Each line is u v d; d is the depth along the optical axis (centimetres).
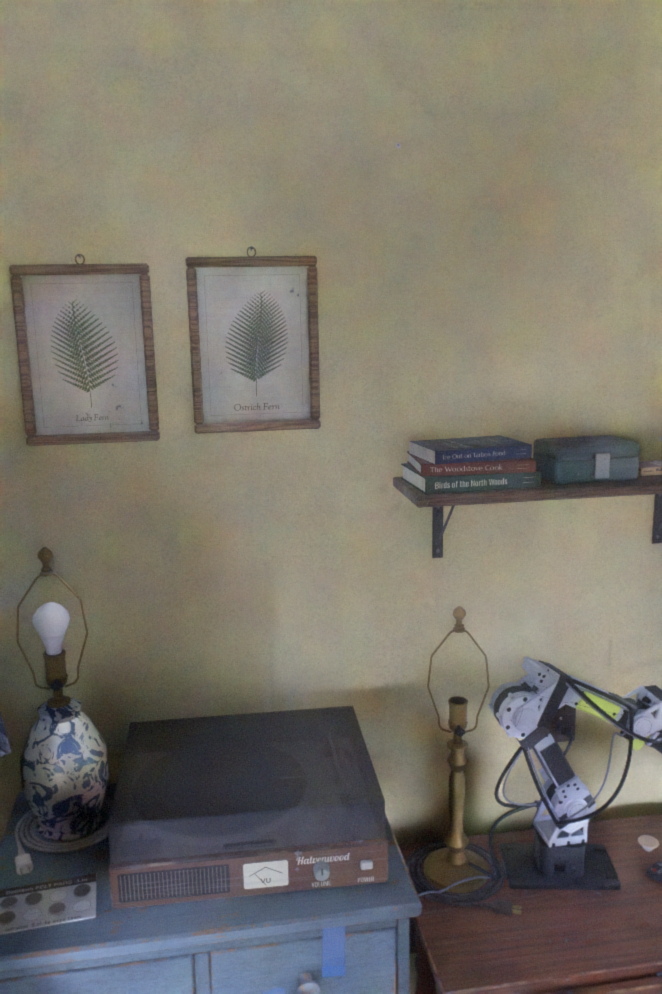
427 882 165.2
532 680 163.5
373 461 168.4
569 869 165.1
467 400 168.8
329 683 177.0
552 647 183.4
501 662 182.3
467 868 166.1
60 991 126.6
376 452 168.1
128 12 145.0
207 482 164.1
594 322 169.6
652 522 180.9
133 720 171.9
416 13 152.3
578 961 145.8
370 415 166.4
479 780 187.5
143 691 170.9
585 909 158.2
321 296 160.1
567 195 163.4
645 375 173.7
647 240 167.8
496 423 170.8
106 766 150.9
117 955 125.3
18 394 155.2
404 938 134.3
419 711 181.6
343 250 158.9
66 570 163.3
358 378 164.4
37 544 161.4
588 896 161.6
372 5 150.8
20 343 151.6
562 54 157.7
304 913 129.8
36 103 145.7
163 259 154.2
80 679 168.3
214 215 154.0
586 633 184.0
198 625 169.8
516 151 160.1
